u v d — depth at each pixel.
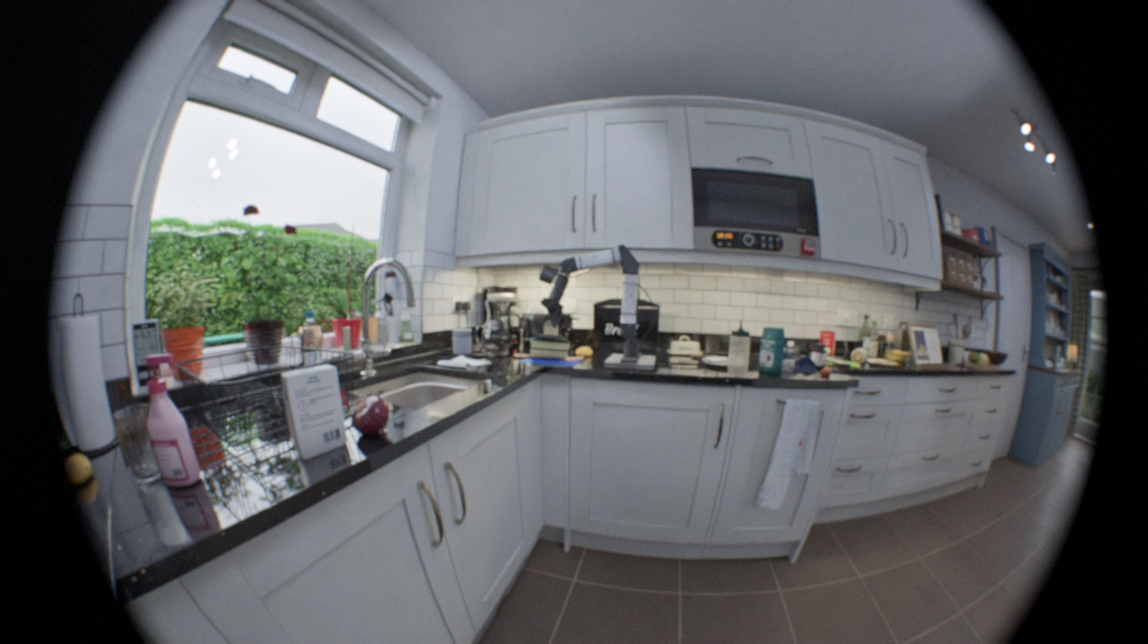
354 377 0.796
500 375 0.937
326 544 0.279
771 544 1.011
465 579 0.612
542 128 1.285
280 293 0.686
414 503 0.481
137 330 0.189
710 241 1.160
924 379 0.897
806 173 1.001
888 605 0.471
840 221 0.989
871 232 0.944
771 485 0.897
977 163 0.606
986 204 0.741
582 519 1.168
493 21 0.814
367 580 0.337
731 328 1.495
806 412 0.864
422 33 0.799
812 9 0.475
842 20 0.447
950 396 0.831
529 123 1.299
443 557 0.542
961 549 0.431
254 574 0.153
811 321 1.368
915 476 0.923
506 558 0.865
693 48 0.940
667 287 1.561
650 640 0.709
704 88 1.231
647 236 1.225
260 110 0.470
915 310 1.140
